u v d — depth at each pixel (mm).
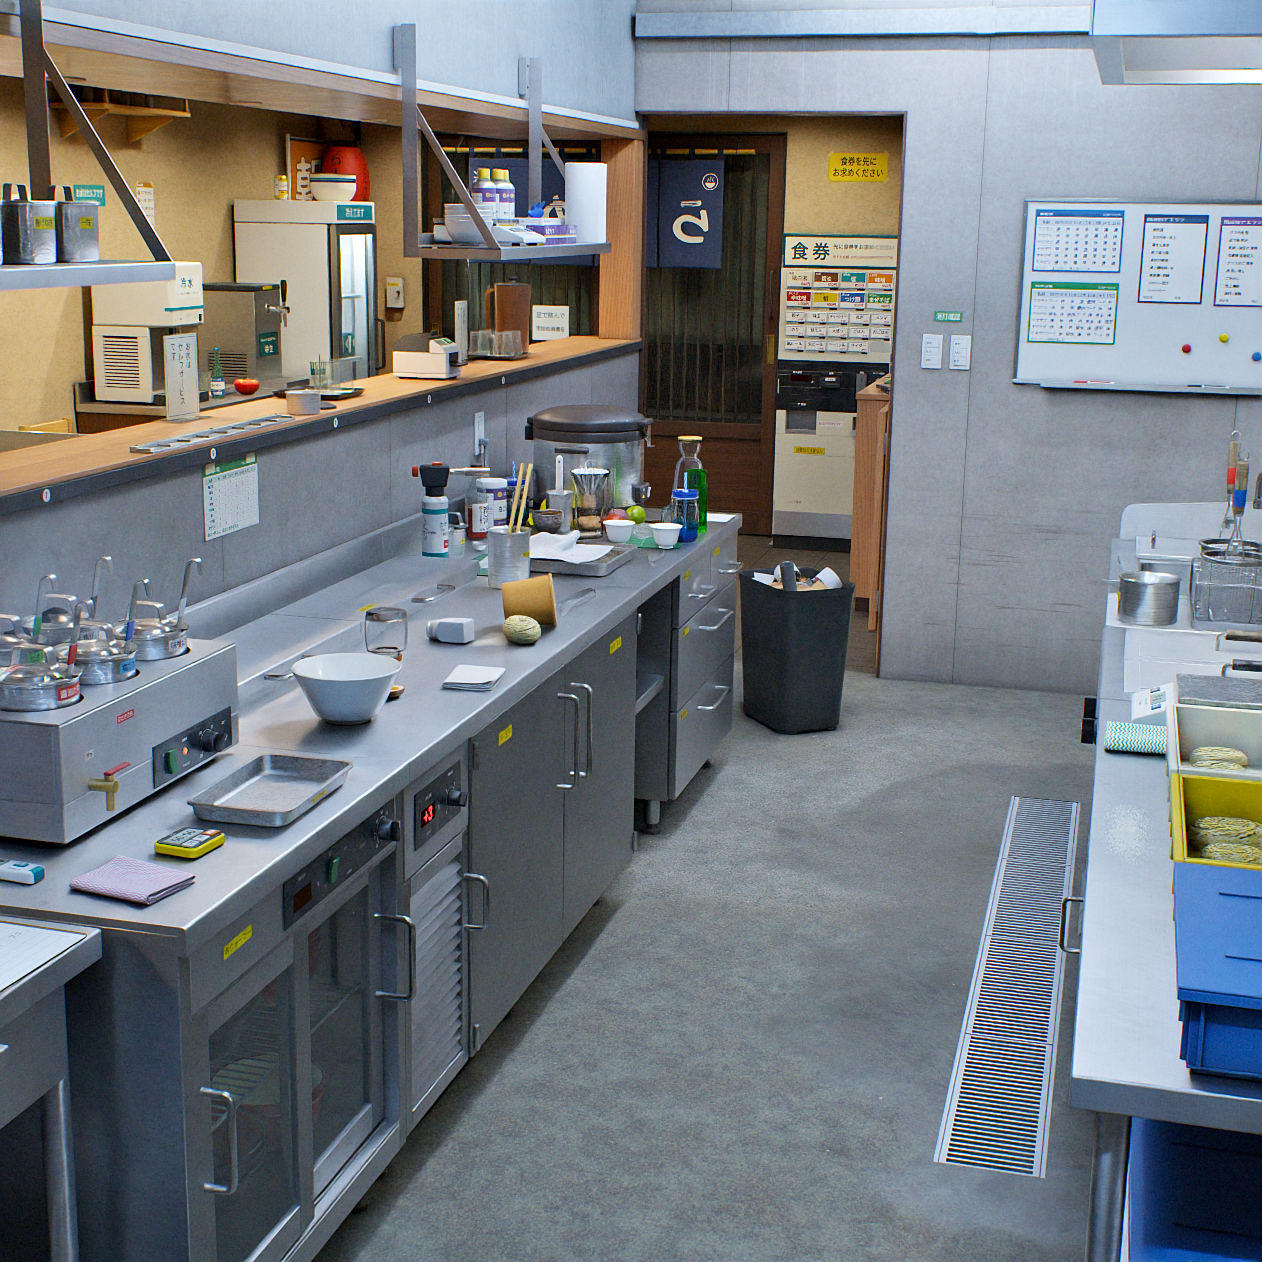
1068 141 6238
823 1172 3291
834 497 9282
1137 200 6203
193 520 3669
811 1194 3216
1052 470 6487
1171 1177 2209
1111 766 3034
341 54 4179
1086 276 6304
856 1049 3777
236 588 3849
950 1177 3281
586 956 4226
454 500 5059
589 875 4173
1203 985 1911
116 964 2334
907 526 6669
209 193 8822
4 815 2564
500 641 3845
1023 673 6671
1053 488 6500
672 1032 3842
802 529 9361
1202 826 2583
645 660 4926
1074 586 6554
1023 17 6117
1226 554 4016
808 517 9339
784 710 6026
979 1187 3249
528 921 3740
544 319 9649
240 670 3379
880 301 9004
